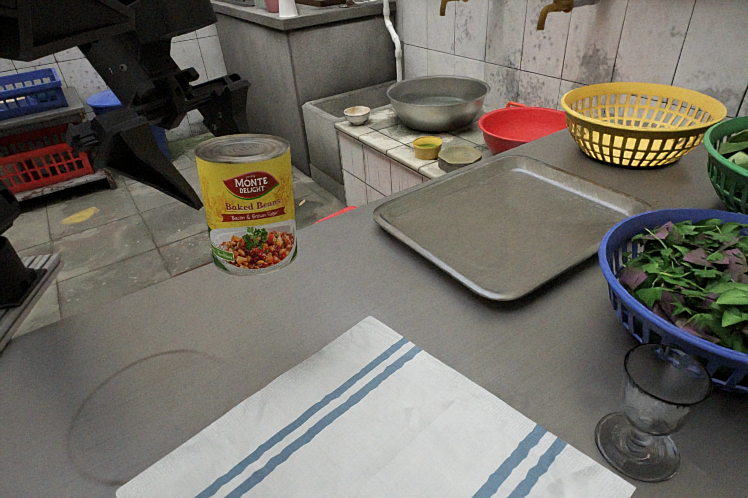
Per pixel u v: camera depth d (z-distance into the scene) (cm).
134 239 216.7
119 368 48.7
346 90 245.8
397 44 226.6
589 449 38.0
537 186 74.9
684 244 47.0
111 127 33.7
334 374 46.0
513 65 191.8
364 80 249.1
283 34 219.0
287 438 40.4
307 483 37.0
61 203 252.4
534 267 57.9
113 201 250.3
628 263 48.9
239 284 59.1
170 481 38.0
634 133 71.4
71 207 247.7
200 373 47.4
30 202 256.1
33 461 40.5
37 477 39.2
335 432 40.5
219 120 43.9
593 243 61.2
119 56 36.9
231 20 271.3
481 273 57.6
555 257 59.3
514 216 67.9
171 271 193.7
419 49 237.2
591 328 49.0
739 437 38.0
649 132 69.9
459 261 59.9
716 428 38.8
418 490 35.8
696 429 38.9
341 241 65.6
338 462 38.4
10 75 250.2
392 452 38.7
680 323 39.1
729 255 44.3
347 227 68.6
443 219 68.5
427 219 68.8
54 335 53.5
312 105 227.9
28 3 20.0
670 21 138.3
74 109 235.9
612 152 75.7
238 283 59.3
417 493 35.7
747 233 46.5
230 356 49.1
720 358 36.5
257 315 54.1
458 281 56.7
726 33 128.0
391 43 248.2
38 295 58.9
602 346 46.8
